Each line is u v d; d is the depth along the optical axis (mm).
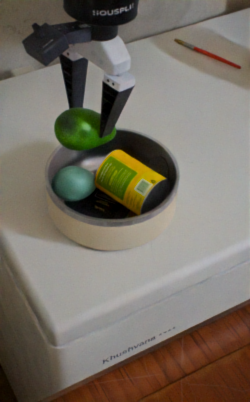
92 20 828
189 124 1280
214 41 1484
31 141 1235
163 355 216
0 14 1358
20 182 1159
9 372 1666
